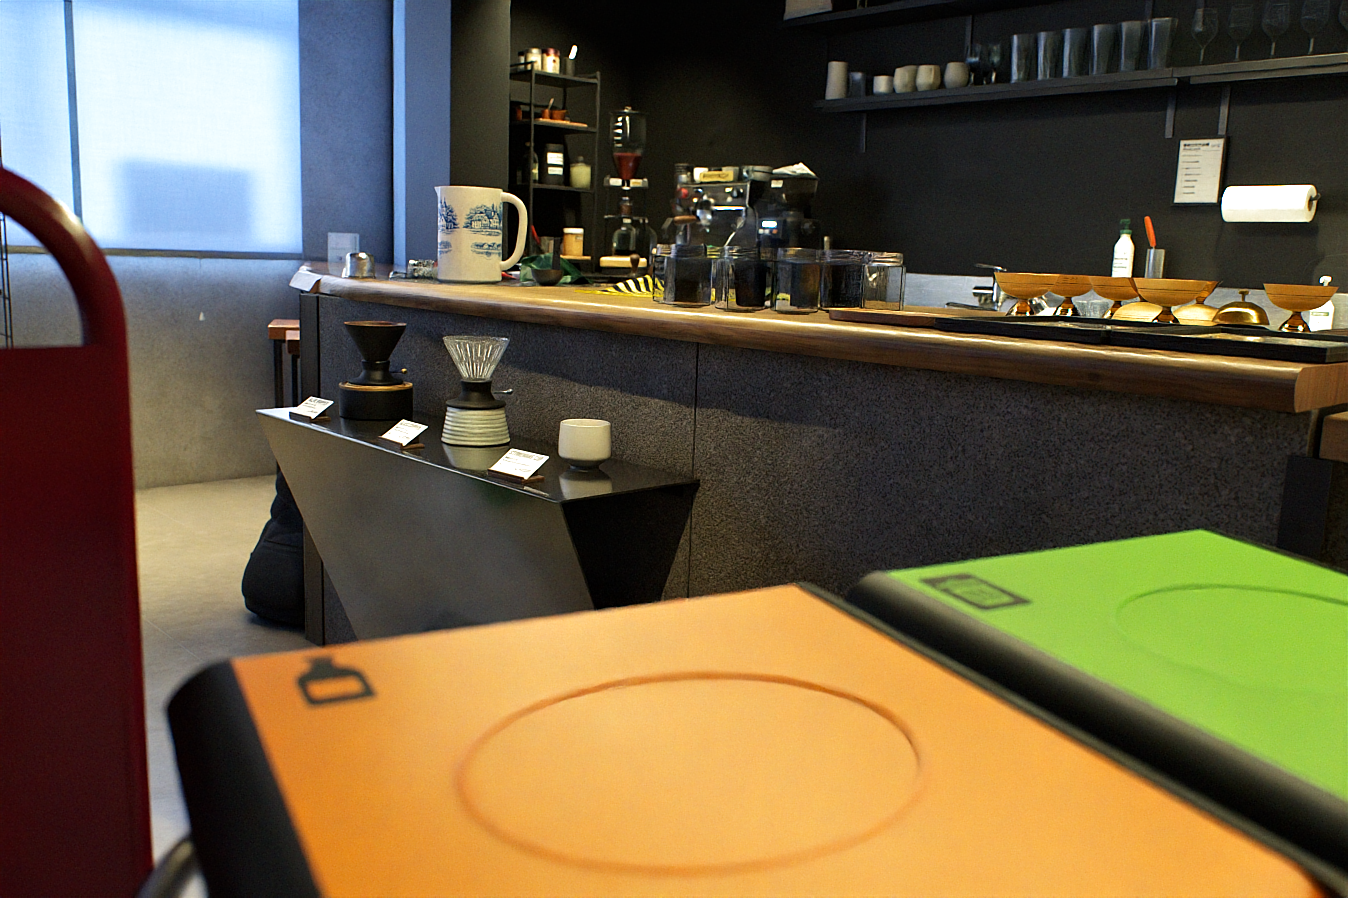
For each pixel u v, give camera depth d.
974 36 3.939
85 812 0.687
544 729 0.436
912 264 4.214
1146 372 1.195
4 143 4.019
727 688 0.484
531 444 2.064
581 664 0.497
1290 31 3.205
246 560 3.641
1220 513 1.215
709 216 4.366
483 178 4.186
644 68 5.179
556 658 0.501
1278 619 0.617
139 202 4.364
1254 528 1.191
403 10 4.281
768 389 1.679
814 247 4.256
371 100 5.038
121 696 0.690
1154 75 3.291
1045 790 0.412
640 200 5.281
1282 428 1.161
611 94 5.191
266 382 4.900
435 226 4.187
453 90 4.044
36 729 0.661
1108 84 3.398
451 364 2.312
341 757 0.403
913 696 0.486
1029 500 1.381
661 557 1.890
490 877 0.338
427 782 0.390
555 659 0.500
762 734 0.444
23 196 0.615
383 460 1.987
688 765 0.415
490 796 0.385
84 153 4.204
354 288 2.551
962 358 1.360
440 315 2.325
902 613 0.604
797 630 0.553
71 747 0.676
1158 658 0.547
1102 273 3.680
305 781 0.385
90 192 4.239
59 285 4.276
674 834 0.369
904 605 0.608
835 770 0.419
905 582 0.636
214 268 4.671
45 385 0.636
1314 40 3.162
